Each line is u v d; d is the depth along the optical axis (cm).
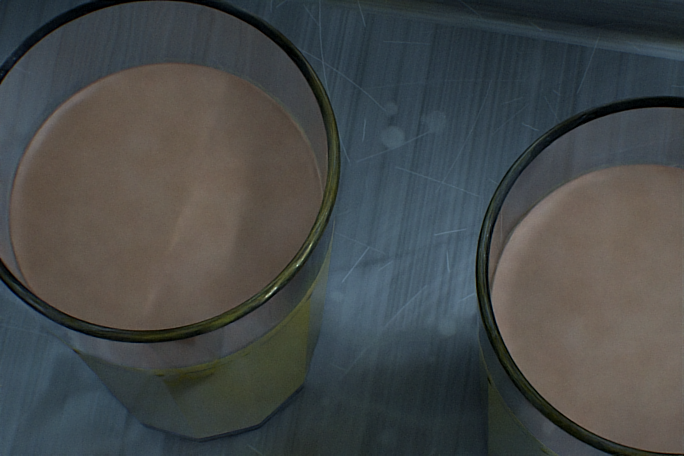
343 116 57.7
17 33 58.8
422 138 57.4
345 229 56.4
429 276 55.9
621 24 58.0
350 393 54.7
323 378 54.8
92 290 43.8
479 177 56.9
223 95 45.5
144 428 54.4
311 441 54.2
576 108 57.7
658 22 57.5
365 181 56.9
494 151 57.2
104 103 45.4
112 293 43.8
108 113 45.3
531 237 44.1
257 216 44.3
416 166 57.1
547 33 58.5
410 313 55.5
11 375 55.0
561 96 57.8
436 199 56.7
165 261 44.0
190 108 45.4
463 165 57.1
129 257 44.1
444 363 55.0
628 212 44.3
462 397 54.6
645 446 42.4
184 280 43.9
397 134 57.4
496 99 57.8
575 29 58.4
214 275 43.9
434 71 58.2
